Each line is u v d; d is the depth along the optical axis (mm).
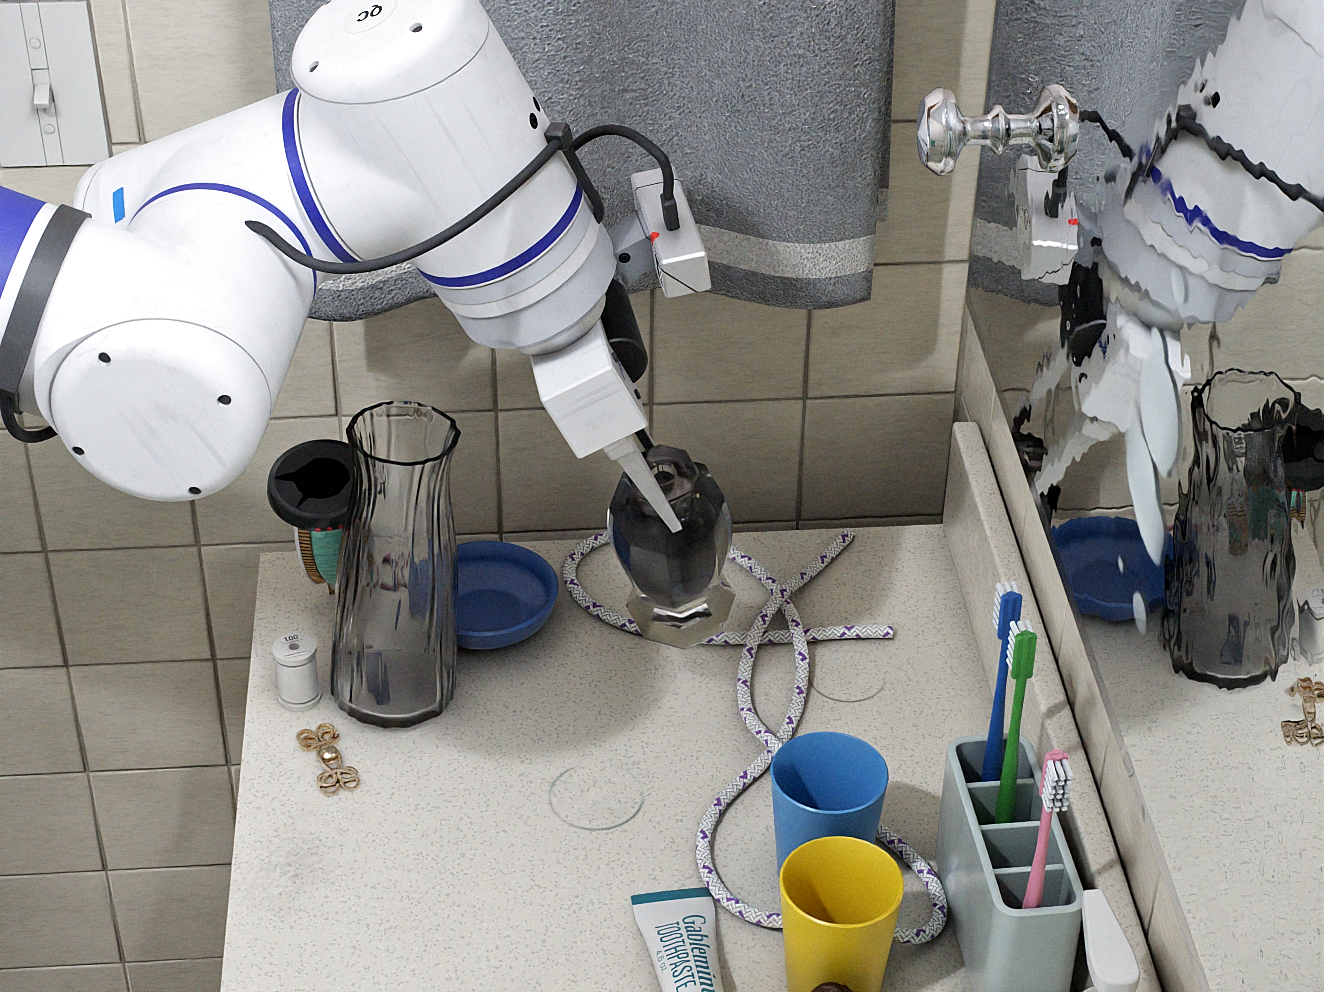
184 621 1752
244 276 1115
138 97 1493
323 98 1141
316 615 1578
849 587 1607
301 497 1459
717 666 1540
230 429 1078
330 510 1453
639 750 1475
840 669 1538
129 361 1060
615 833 1416
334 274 1221
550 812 1430
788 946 1285
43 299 1068
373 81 1124
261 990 1316
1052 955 1262
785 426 1688
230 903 1368
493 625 1563
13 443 1643
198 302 1082
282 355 1124
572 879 1386
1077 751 1347
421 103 1135
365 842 1409
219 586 1735
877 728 1493
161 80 1486
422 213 1180
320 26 1167
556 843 1409
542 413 1664
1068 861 1271
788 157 1470
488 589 1593
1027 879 1274
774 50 1427
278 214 1166
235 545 1714
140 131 1508
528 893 1377
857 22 1417
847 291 1537
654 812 1431
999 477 1564
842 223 1502
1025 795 1331
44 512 1681
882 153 1513
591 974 1327
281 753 1470
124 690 1788
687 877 1388
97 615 1742
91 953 1958
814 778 1381
